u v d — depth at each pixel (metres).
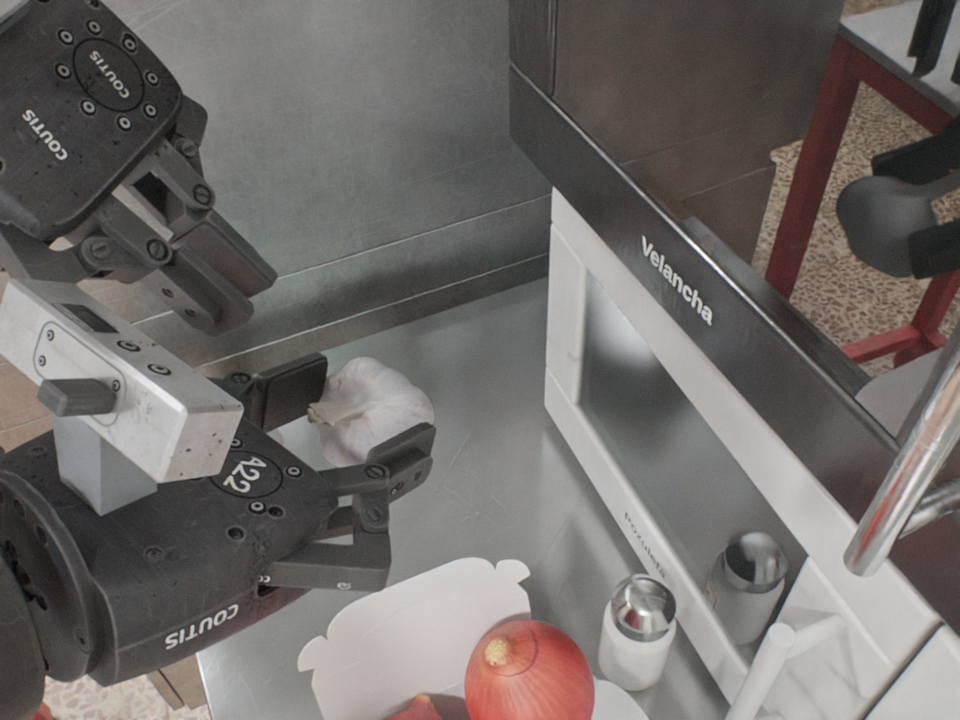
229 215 0.730
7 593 0.250
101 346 0.264
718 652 0.567
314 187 0.745
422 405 0.410
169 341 0.796
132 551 0.282
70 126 0.316
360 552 0.330
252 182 0.717
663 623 0.541
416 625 0.474
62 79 0.317
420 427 0.391
